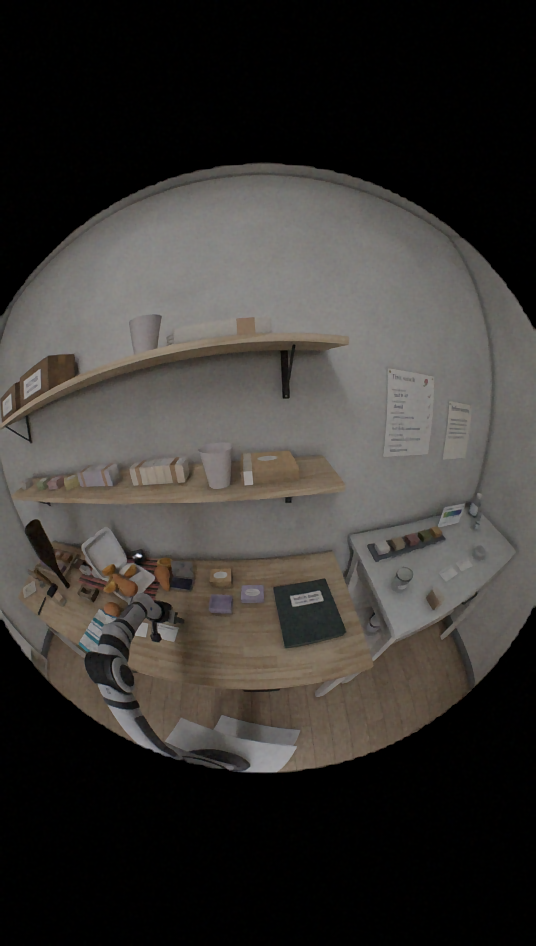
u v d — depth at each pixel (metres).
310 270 0.529
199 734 0.218
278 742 0.412
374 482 0.838
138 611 0.357
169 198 0.264
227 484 0.593
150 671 0.408
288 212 0.396
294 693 0.792
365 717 0.488
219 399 0.697
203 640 0.564
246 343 0.440
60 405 0.638
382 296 0.558
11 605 0.371
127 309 0.538
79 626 0.471
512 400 0.526
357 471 0.816
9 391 0.379
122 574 0.783
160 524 0.868
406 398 0.708
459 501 0.928
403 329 0.607
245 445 0.759
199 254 0.481
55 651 0.577
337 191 0.272
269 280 0.546
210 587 0.789
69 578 0.690
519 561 0.423
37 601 0.458
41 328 0.457
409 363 0.659
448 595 0.494
